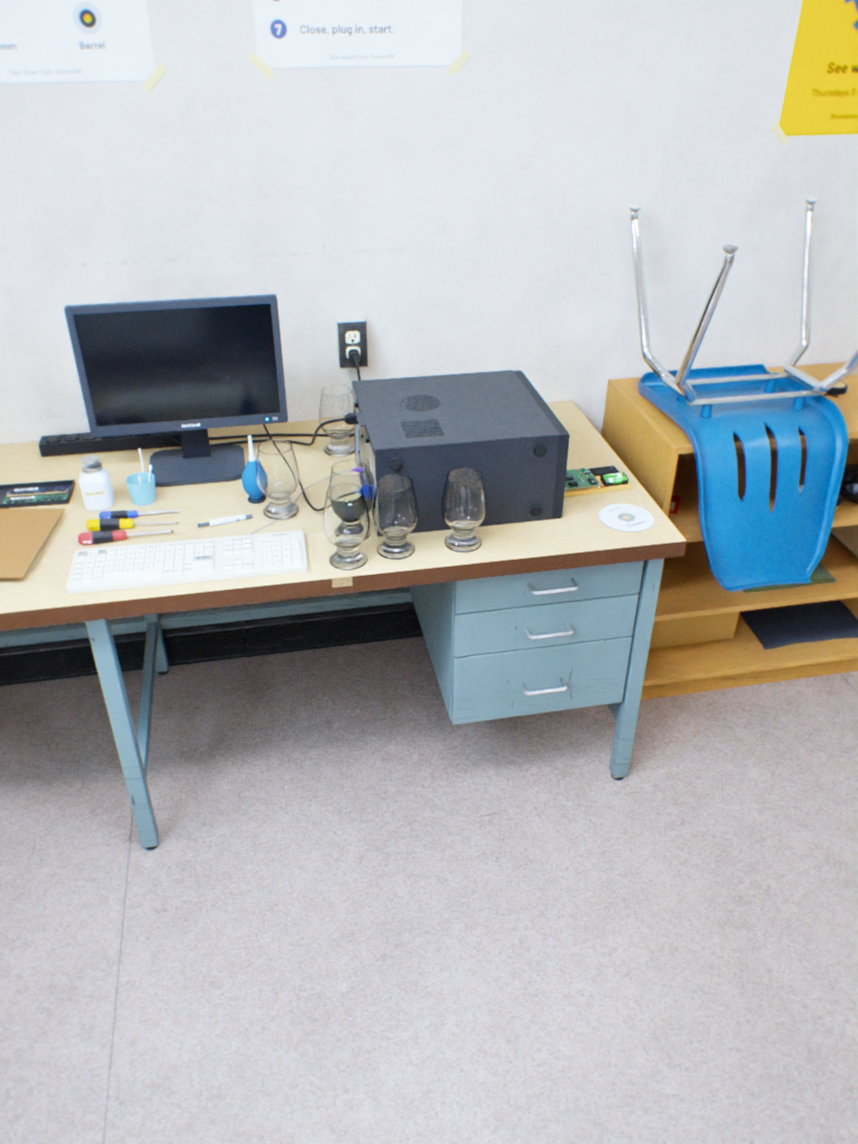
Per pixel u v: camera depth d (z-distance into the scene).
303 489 2.102
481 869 2.141
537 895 2.082
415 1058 1.773
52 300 2.142
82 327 1.961
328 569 1.837
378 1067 1.759
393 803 2.306
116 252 2.113
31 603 1.736
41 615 1.730
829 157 2.318
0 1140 1.647
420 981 1.906
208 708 2.593
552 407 2.502
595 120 2.161
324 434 2.339
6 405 2.253
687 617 2.643
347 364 2.319
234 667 2.743
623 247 2.340
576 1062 1.768
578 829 2.240
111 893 2.081
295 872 2.131
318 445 2.302
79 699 2.622
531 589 1.955
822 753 2.458
